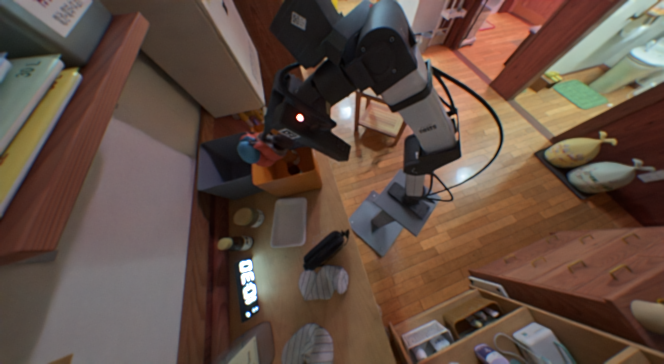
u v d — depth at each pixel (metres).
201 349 0.356
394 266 1.251
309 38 0.165
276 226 0.544
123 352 0.258
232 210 0.580
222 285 0.456
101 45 0.230
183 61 0.469
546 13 2.841
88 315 0.237
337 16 0.168
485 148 1.757
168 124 0.466
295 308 0.459
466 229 1.379
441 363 0.715
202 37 0.438
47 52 0.184
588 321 0.640
